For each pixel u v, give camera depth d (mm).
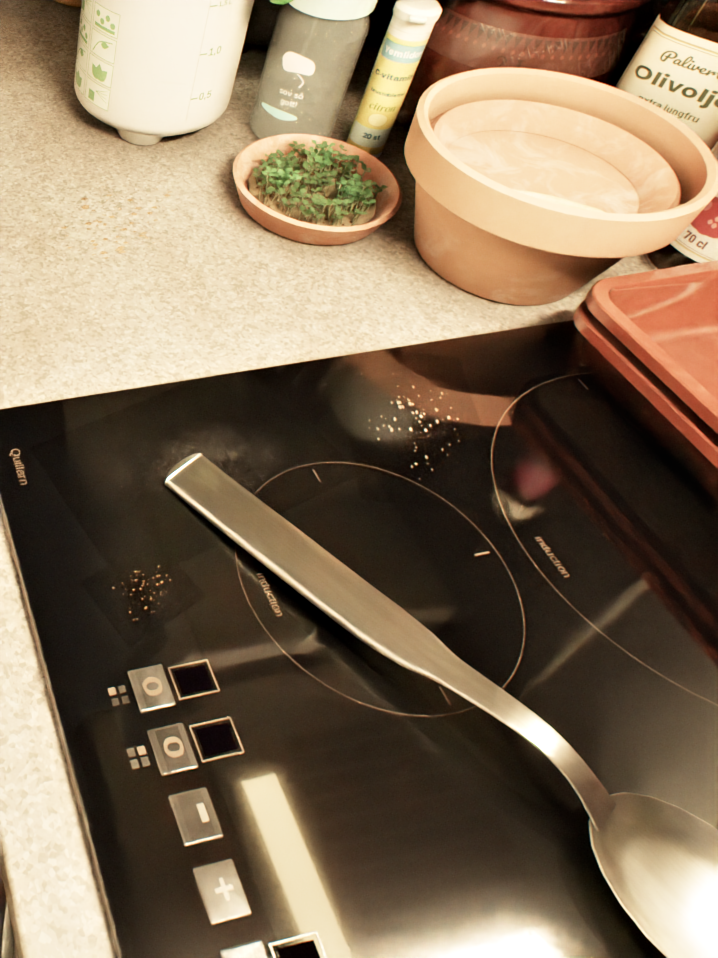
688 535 474
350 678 413
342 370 552
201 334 579
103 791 376
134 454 501
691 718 406
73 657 416
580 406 536
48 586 442
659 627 437
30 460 496
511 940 344
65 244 641
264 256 638
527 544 467
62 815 374
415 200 629
